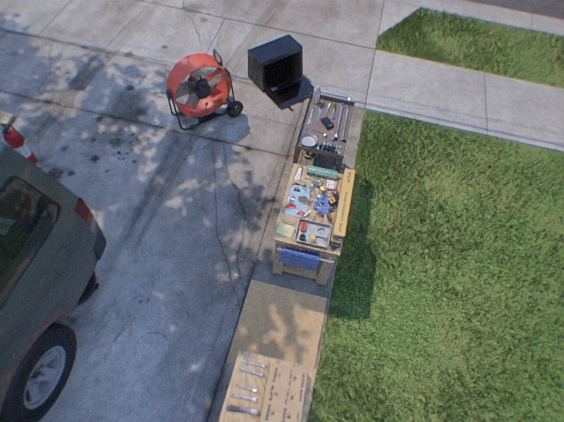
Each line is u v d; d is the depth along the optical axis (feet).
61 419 9.856
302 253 10.450
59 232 8.440
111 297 11.530
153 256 12.286
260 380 8.256
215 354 10.911
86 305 11.360
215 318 11.424
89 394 10.187
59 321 11.080
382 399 10.575
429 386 10.794
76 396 10.143
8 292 7.623
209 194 13.617
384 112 16.166
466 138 15.785
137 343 10.918
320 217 10.815
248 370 8.323
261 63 15.414
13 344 7.640
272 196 13.755
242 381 8.222
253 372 8.309
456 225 13.468
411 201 13.868
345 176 10.928
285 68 17.276
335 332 11.383
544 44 19.468
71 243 8.766
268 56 15.643
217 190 13.726
